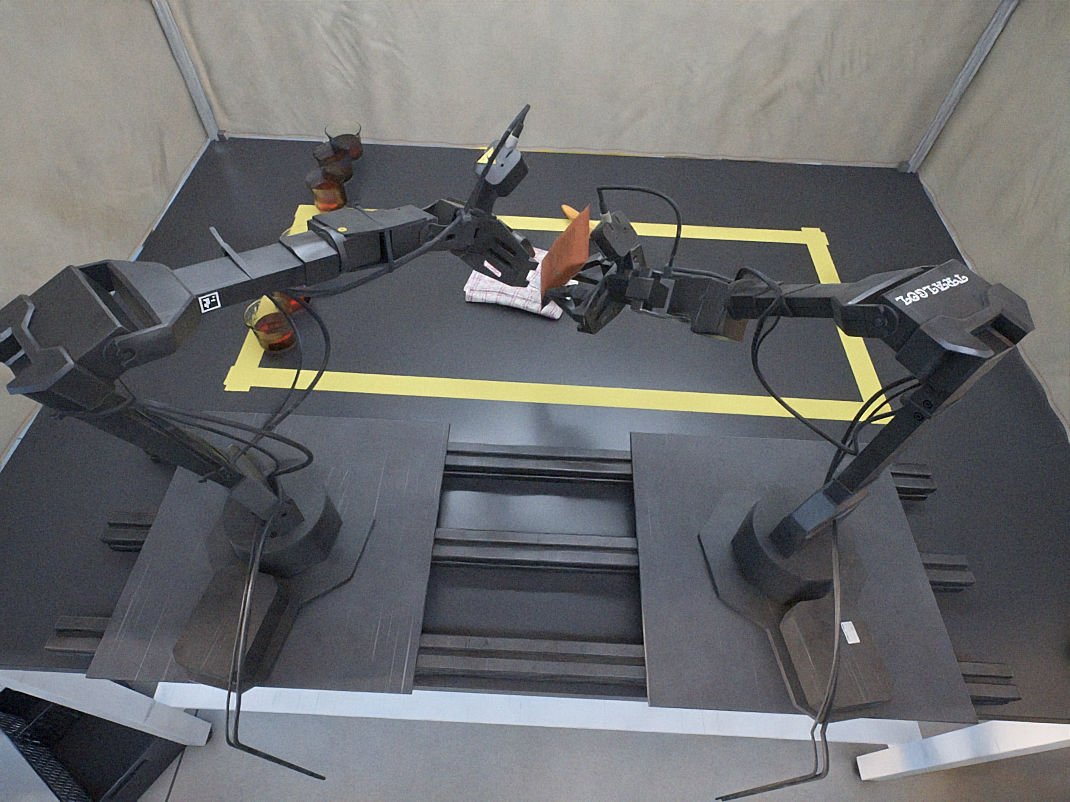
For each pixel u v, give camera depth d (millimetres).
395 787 1427
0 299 910
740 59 1274
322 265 558
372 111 1399
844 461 909
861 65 1276
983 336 477
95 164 1088
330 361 1059
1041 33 1104
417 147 1454
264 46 1298
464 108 1383
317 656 729
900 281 526
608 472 896
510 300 1128
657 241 1271
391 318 1122
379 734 1490
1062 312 1025
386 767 1450
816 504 663
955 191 1302
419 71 1323
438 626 798
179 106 1328
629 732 1506
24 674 910
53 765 1394
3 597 807
